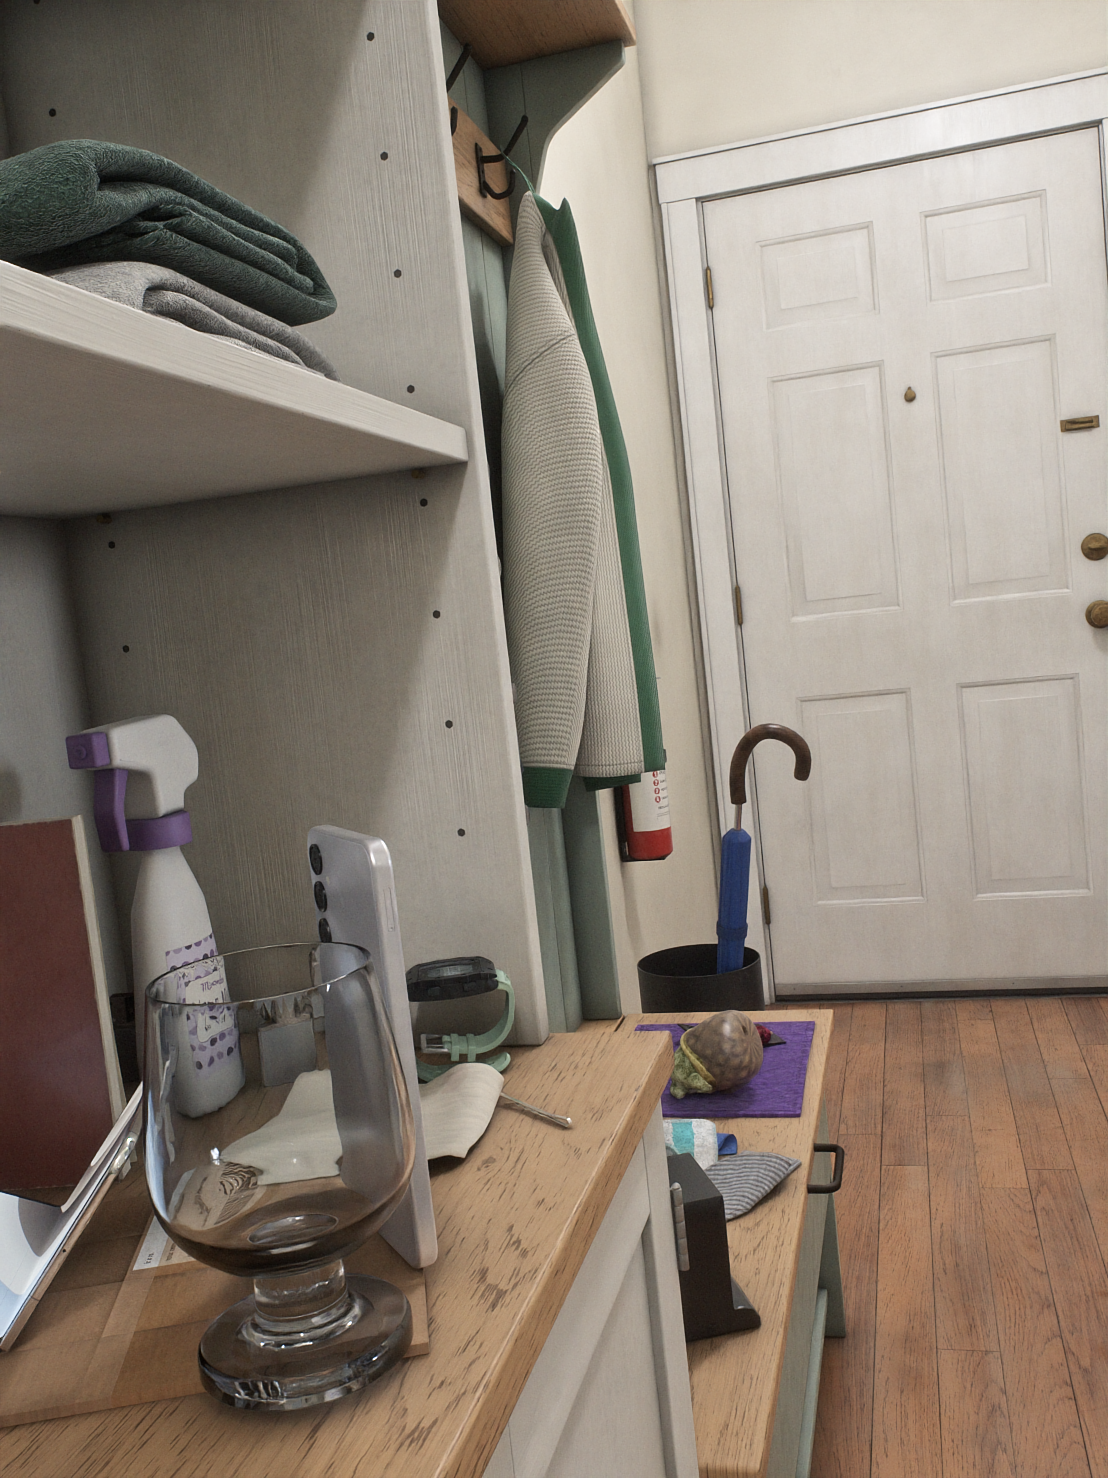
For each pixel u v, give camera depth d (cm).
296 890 79.8
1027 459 311.9
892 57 309.2
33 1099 63.3
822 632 328.7
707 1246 103.2
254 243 59.3
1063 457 309.7
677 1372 75.6
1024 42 301.6
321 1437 41.1
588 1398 60.0
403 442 64.2
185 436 55.7
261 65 74.4
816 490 325.2
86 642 81.6
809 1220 147.5
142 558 79.9
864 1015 324.9
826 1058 164.9
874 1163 240.6
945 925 329.2
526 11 162.4
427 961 78.1
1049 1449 157.5
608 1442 62.7
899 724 327.0
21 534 77.1
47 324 37.4
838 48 312.0
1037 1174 229.4
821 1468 158.4
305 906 79.8
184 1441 41.7
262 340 58.4
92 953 62.6
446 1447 40.0
